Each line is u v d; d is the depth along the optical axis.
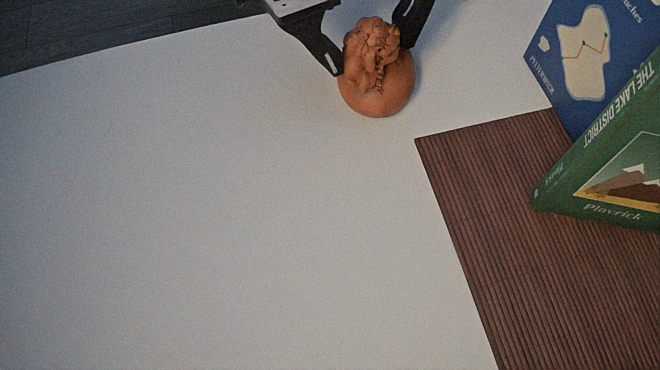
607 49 0.323
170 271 0.348
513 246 0.354
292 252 0.355
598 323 0.330
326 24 0.448
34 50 1.387
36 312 0.332
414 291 0.344
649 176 0.290
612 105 0.256
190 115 0.404
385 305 0.340
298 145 0.393
